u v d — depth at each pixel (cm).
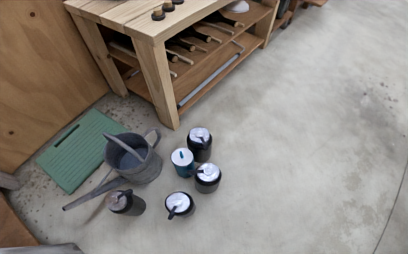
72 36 75.1
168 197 64.1
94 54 84.8
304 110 109.1
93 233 75.9
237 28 93.4
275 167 92.7
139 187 87.4
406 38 155.1
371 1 191.4
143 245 74.5
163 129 102.4
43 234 73.8
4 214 64.0
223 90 115.3
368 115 108.1
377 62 133.1
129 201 66.1
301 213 81.5
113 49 85.4
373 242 72.8
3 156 77.4
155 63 60.0
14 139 78.6
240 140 99.8
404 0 207.5
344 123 105.1
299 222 79.5
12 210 65.7
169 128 102.7
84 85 96.1
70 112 98.5
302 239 75.7
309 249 73.3
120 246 73.8
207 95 113.4
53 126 94.1
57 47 72.8
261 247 74.6
